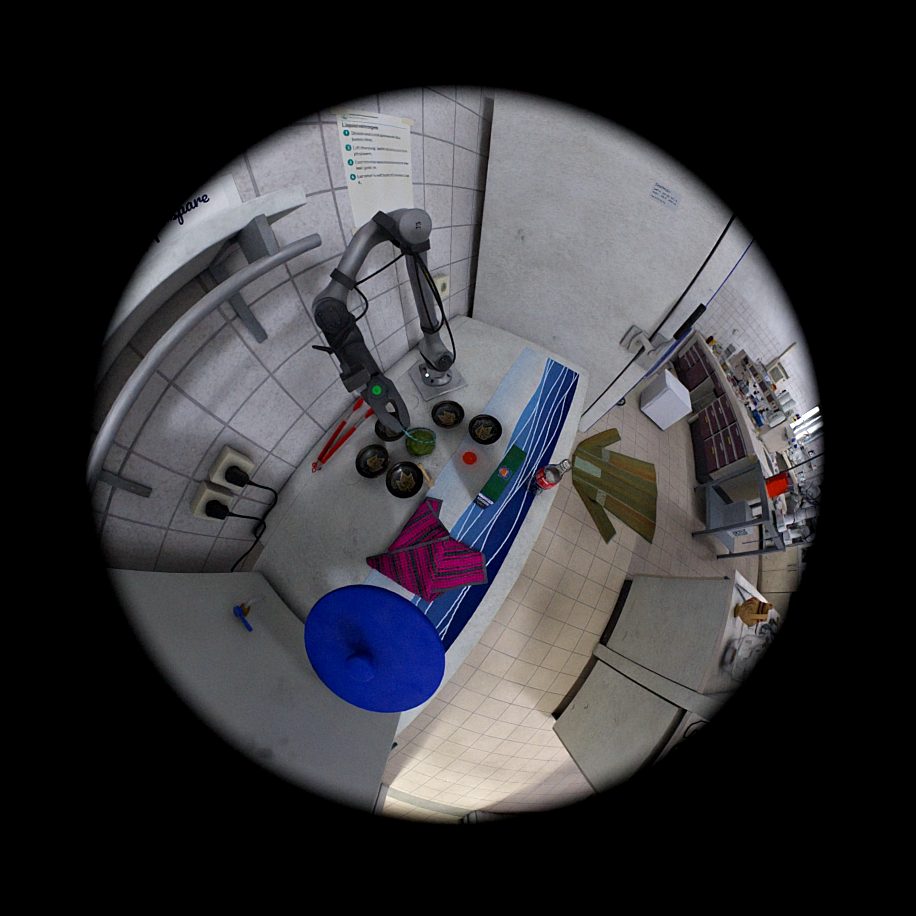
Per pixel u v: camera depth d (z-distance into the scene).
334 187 0.145
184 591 0.117
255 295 0.193
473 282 0.789
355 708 0.174
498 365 0.694
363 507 0.471
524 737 0.570
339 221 0.215
